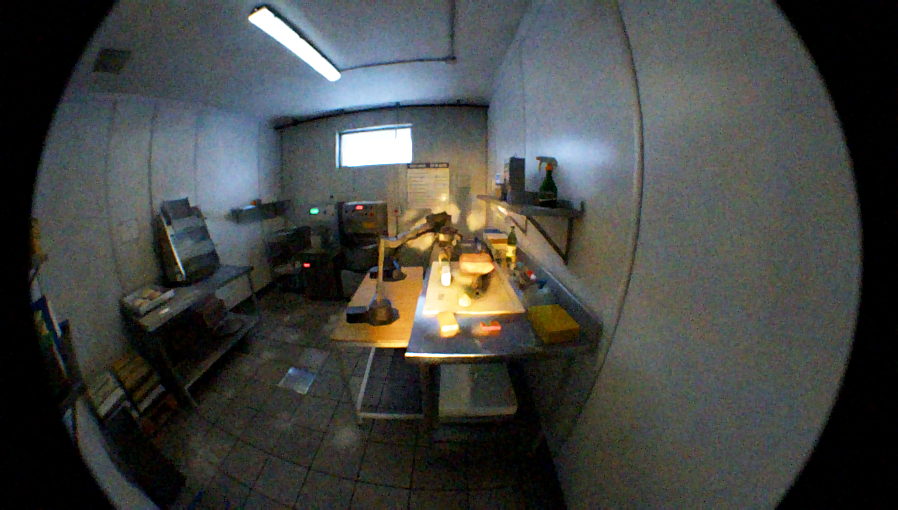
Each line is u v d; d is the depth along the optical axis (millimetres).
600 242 781
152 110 773
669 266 441
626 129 555
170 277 1240
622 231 647
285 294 3127
